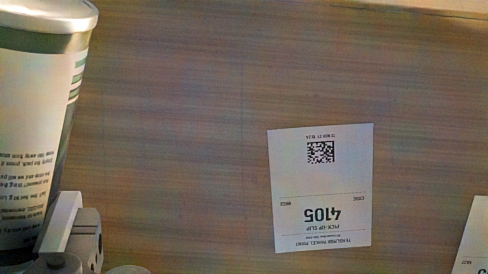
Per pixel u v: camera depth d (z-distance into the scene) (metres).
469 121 0.482
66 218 0.236
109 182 0.500
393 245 0.531
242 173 0.498
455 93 0.472
